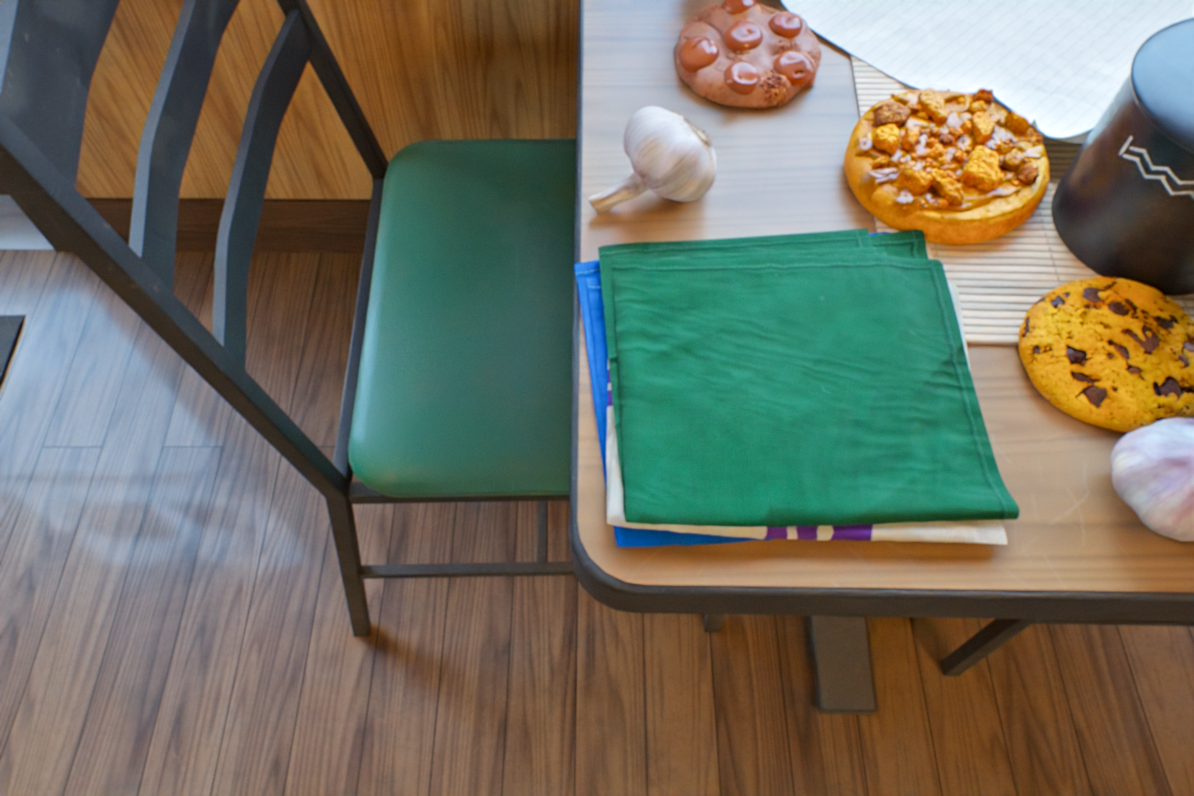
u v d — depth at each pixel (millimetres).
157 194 588
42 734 1091
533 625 1143
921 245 481
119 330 1383
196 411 1310
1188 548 404
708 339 448
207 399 1319
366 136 936
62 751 1081
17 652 1140
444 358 807
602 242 497
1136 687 1097
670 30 583
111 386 1333
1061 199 485
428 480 764
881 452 415
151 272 548
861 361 440
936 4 586
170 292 565
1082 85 545
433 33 1098
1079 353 438
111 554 1203
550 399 785
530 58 1127
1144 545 404
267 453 1273
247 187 716
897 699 1093
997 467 417
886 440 418
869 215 503
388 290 857
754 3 569
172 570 1190
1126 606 400
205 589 1176
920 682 1102
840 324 451
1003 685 1099
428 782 1055
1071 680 1101
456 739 1078
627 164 526
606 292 465
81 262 1450
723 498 403
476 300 838
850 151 507
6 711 1105
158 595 1173
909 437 419
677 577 400
